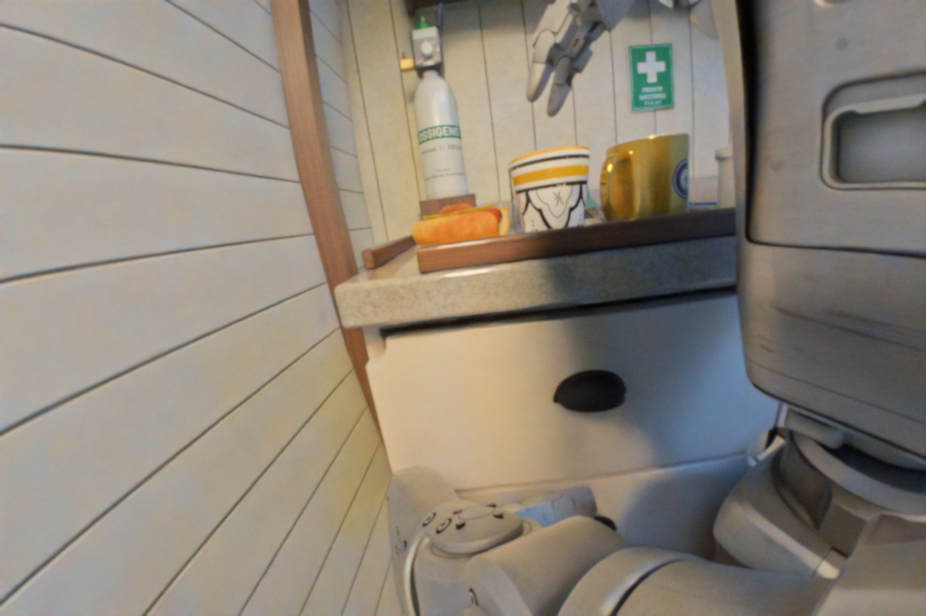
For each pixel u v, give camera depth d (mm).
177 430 260
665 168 265
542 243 225
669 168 265
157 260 265
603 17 256
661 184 270
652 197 275
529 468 304
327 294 554
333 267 553
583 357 270
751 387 274
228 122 364
